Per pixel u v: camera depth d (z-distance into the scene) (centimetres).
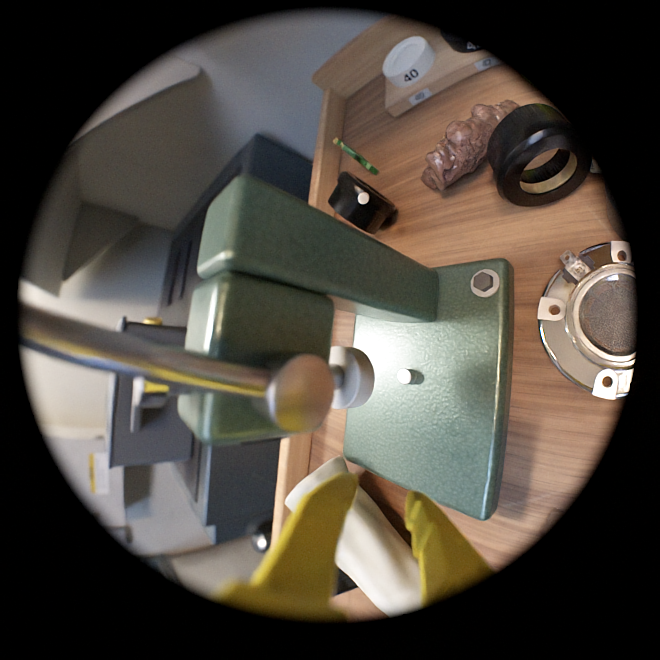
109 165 52.4
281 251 9.2
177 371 5.9
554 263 13.9
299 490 17.3
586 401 11.7
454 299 16.2
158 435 34.9
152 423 34.5
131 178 58.0
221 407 7.8
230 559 89.6
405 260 14.3
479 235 17.4
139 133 42.9
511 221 15.9
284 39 26.4
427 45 19.0
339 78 28.4
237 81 32.8
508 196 13.8
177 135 43.9
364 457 19.3
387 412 18.5
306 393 7.9
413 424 16.9
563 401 12.6
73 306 72.0
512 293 14.7
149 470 84.0
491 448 13.3
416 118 22.8
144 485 82.4
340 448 23.8
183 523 89.6
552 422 12.8
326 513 6.4
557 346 12.7
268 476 40.2
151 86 26.3
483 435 13.7
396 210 23.1
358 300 12.1
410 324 18.2
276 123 40.6
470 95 18.8
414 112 23.0
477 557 5.4
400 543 15.8
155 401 7.5
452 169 16.2
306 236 10.0
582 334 11.2
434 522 6.7
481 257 17.2
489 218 17.0
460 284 16.0
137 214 78.3
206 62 29.4
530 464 13.2
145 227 85.8
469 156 15.6
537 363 13.9
